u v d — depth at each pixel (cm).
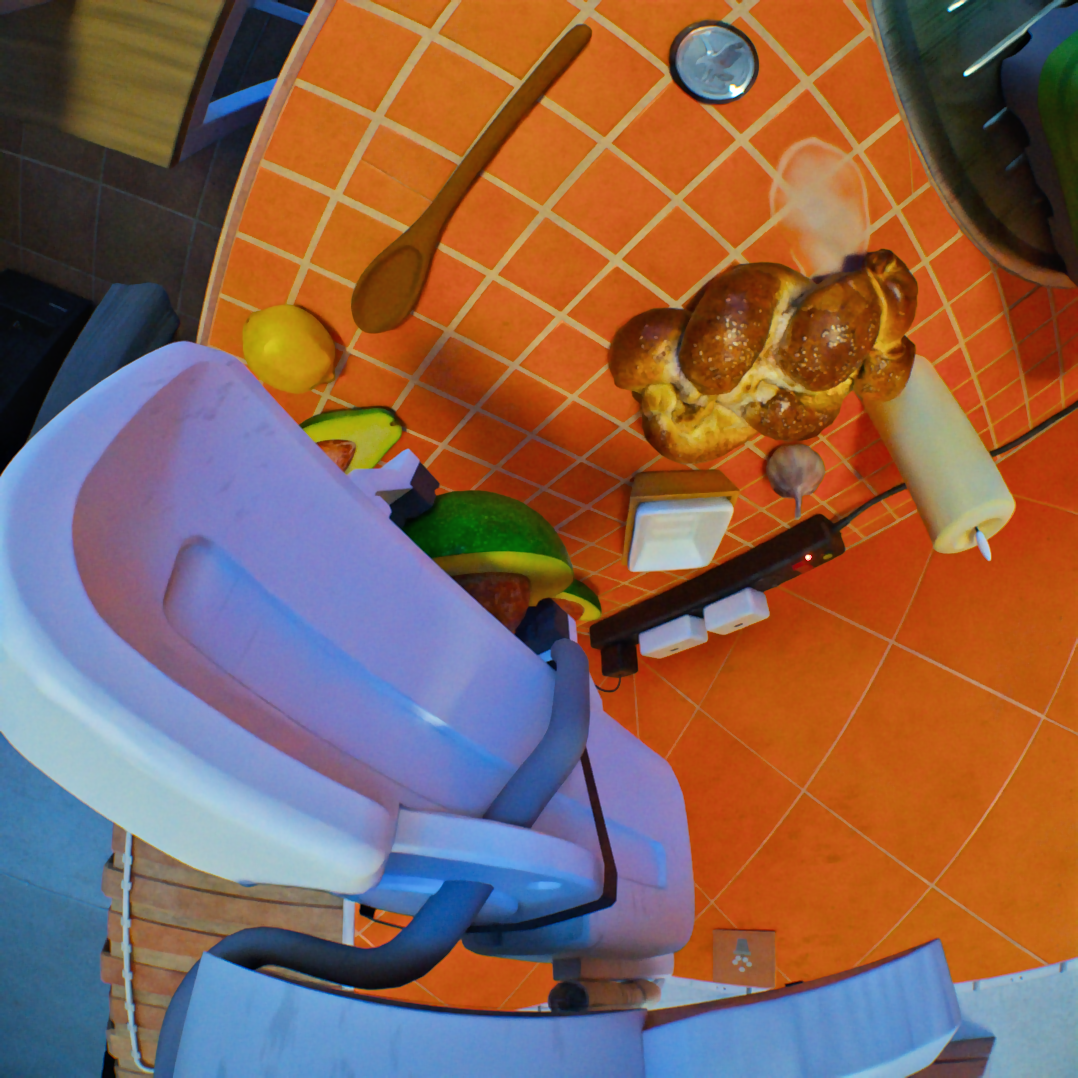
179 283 116.9
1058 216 16.4
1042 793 23.6
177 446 6.1
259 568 6.5
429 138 20.8
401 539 10.1
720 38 15.4
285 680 6.1
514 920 8.1
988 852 25.3
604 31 16.1
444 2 14.8
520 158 21.9
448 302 29.6
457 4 15.0
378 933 36.9
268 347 26.1
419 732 7.7
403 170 22.2
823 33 14.2
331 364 29.6
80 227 93.5
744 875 47.3
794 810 47.0
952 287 25.1
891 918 29.6
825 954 32.6
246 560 6.4
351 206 23.8
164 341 124.1
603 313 30.2
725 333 24.1
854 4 12.3
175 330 127.8
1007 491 22.4
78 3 11.4
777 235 24.6
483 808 7.7
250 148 20.0
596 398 36.4
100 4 12.3
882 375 25.4
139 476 5.1
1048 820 21.5
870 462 41.9
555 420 38.4
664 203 23.8
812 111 18.0
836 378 24.6
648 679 76.8
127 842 28.2
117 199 90.2
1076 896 14.0
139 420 5.3
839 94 16.8
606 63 17.5
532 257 27.0
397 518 14.0
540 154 21.7
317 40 15.6
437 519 13.6
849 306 22.1
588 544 54.3
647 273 27.6
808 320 23.3
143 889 26.6
